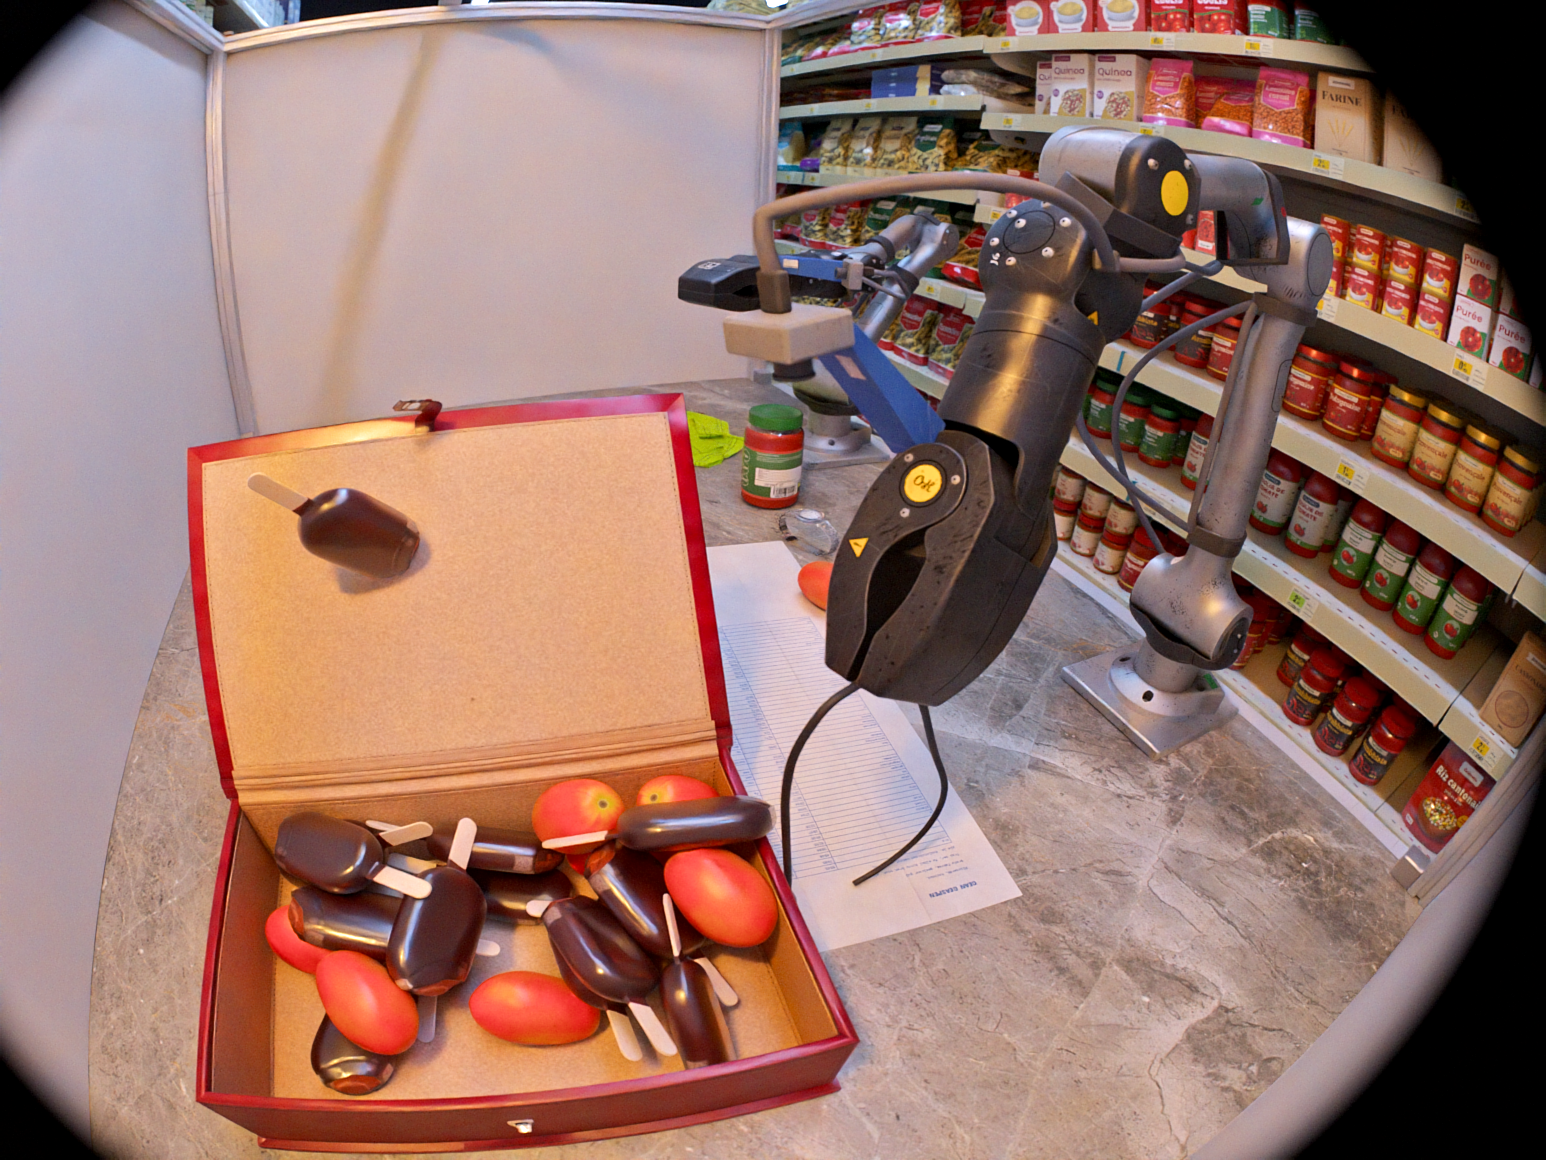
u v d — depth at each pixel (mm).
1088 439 524
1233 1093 293
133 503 665
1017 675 695
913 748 609
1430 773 720
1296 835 482
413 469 459
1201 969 388
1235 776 554
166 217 753
